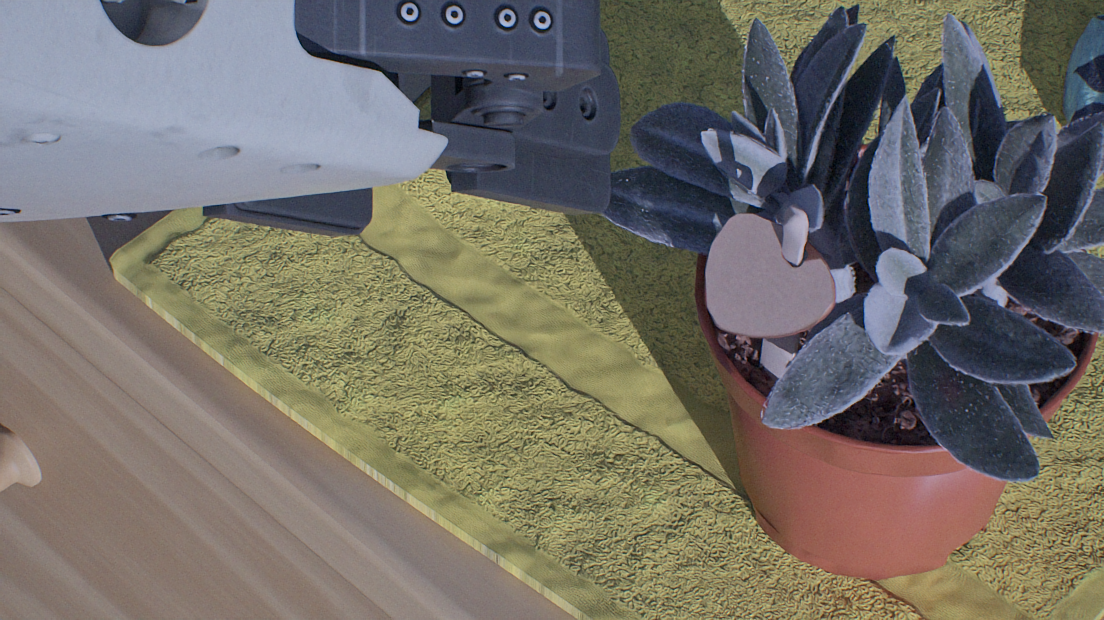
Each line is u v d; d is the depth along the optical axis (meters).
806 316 0.680
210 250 0.816
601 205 0.547
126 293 0.812
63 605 0.989
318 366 0.793
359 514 0.770
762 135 0.708
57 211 0.479
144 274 0.811
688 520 0.765
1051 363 0.655
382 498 0.773
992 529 0.764
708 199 0.713
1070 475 0.775
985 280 0.670
